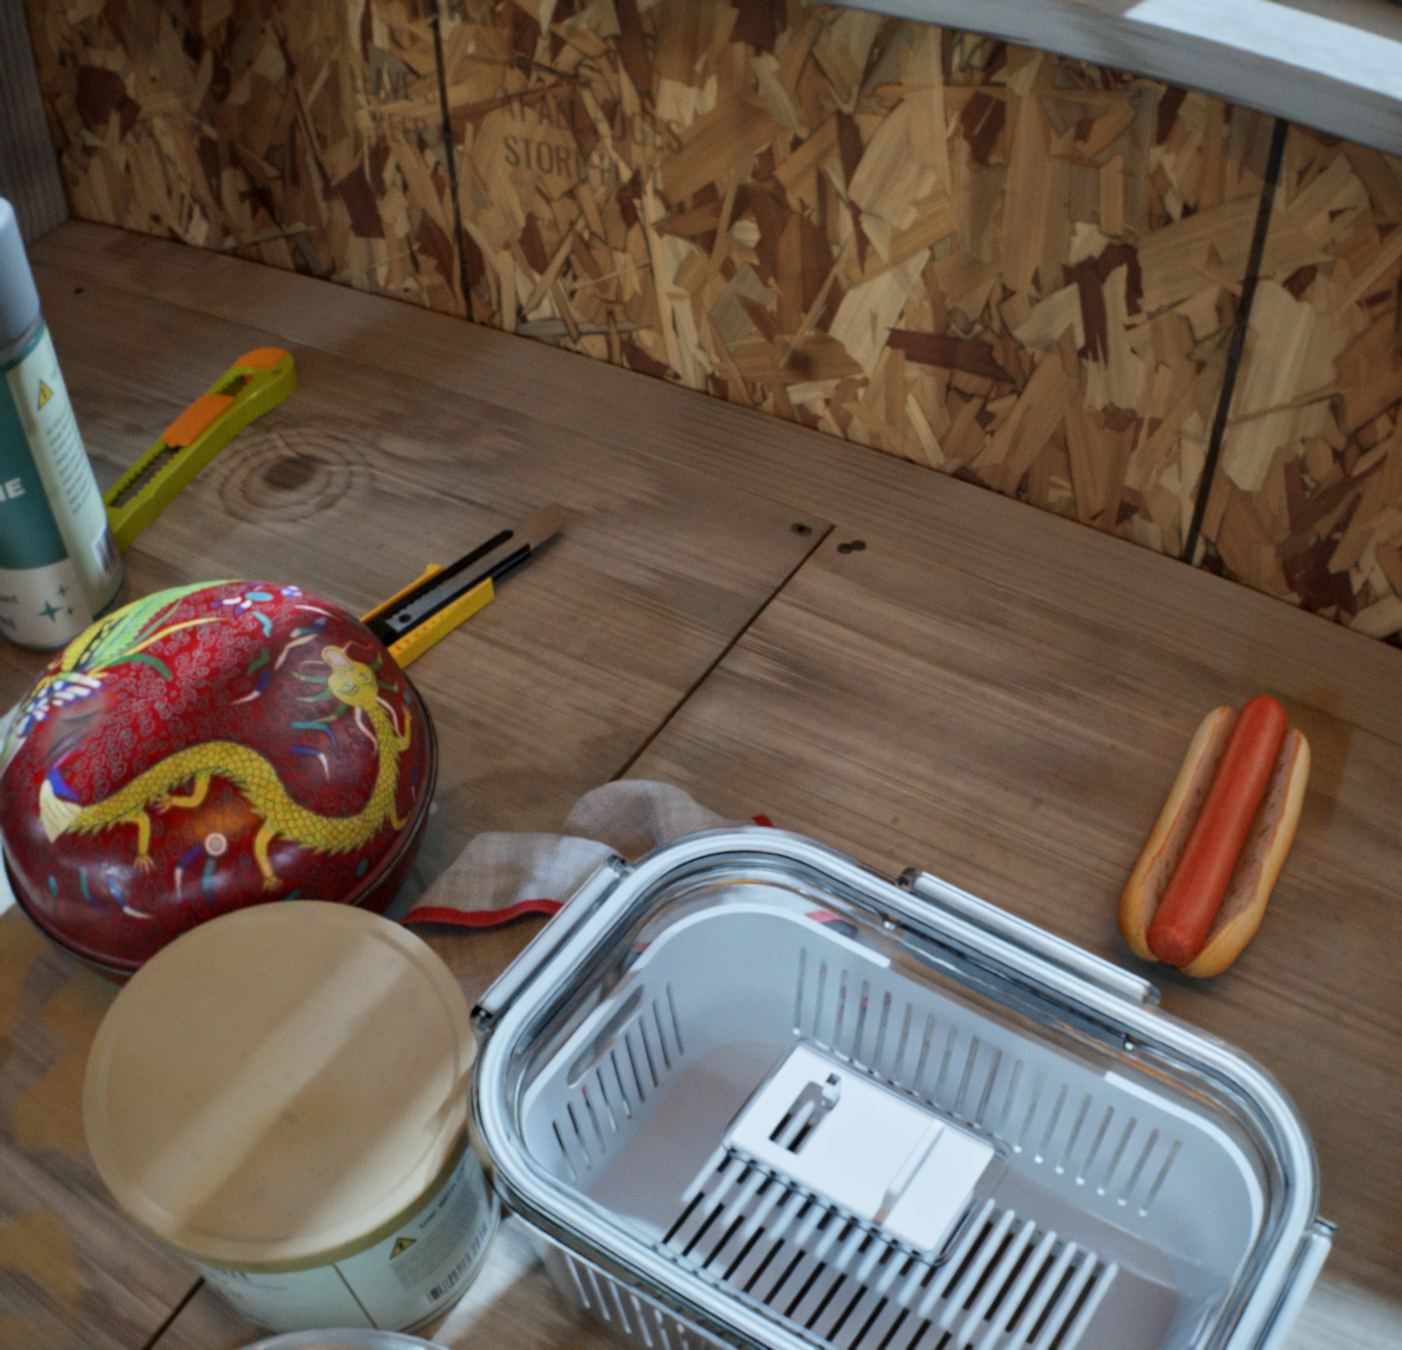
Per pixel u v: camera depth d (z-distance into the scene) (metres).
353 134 0.735
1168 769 0.570
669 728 0.582
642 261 0.702
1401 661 0.613
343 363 0.757
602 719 0.585
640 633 0.617
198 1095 0.378
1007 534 0.663
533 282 0.748
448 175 0.724
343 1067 0.386
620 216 0.689
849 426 0.709
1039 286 0.601
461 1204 0.398
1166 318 0.580
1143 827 0.550
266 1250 0.348
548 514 0.654
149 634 0.465
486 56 0.657
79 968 0.502
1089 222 0.568
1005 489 0.686
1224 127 0.508
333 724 0.449
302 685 0.453
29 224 0.879
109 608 0.620
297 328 0.785
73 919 0.426
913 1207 0.348
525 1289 0.430
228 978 0.404
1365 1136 0.462
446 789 0.561
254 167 0.790
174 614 0.472
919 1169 0.355
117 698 0.444
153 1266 0.428
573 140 0.670
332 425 0.719
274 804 0.429
